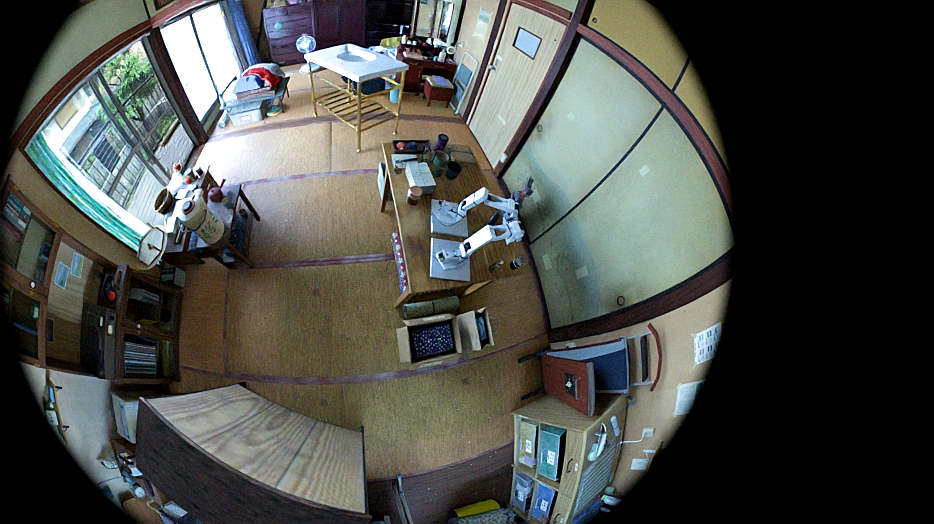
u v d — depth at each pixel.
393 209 1.927
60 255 0.440
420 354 1.232
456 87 2.498
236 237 1.528
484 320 1.261
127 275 0.881
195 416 0.524
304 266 1.673
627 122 0.575
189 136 2.179
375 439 1.097
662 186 0.413
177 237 1.349
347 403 1.226
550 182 1.438
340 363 1.359
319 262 1.691
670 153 0.308
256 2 2.328
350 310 1.535
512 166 1.925
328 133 2.384
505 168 2.023
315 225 1.837
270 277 1.621
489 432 1.066
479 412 1.161
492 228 0.769
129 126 1.100
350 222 1.858
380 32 2.978
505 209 0.813
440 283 0.924
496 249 1.002
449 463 0.966
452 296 1.536
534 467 0.659
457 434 1.089
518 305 1.539
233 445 0.478
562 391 0.821
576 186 1.158
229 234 1.273
